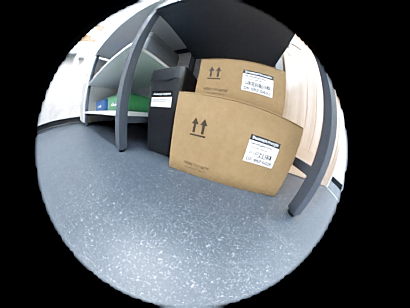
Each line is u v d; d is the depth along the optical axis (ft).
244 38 0.737
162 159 1.168
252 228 0.421
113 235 0.250
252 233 0.384
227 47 1.145
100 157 0.824
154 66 1.327
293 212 0.412
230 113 0.706
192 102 0.778
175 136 0.915
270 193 0.743
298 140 0.530
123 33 0.789
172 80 0.923
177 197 0.643
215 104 0.724
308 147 1.113
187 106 0.801
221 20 0.491
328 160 0.208
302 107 1.006
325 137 0.233
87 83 1.552
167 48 1.218
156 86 1.021
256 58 1.132
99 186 0.486
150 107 1.144
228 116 0.718
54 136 0.699
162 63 1.250
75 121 2.338
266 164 0.702
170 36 1.310
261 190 0.772
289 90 1.049
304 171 0.464
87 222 0.219
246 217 0.515
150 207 0.504
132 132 2.217
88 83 1.545
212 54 1.523
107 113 1.024
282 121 0.562
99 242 0.172
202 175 0.935
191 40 1.133
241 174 0.805
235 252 0.283
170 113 1.056
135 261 0.182
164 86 0.982
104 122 3.238
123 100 0.867
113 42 0.972
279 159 0.646
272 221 0.444
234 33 0.705
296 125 0.510
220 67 0.753
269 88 0.595
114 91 2.820
